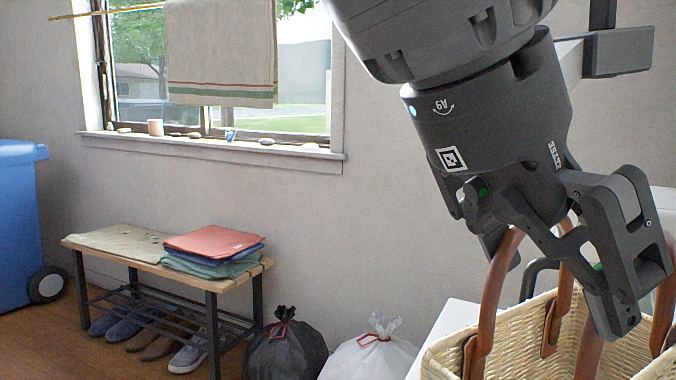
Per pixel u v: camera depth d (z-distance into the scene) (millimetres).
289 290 1749
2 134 2638
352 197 1523
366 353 1238
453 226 1364
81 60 2131
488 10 153
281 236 1715
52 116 2338
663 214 420
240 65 1542
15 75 2440
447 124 189
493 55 174
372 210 1494
